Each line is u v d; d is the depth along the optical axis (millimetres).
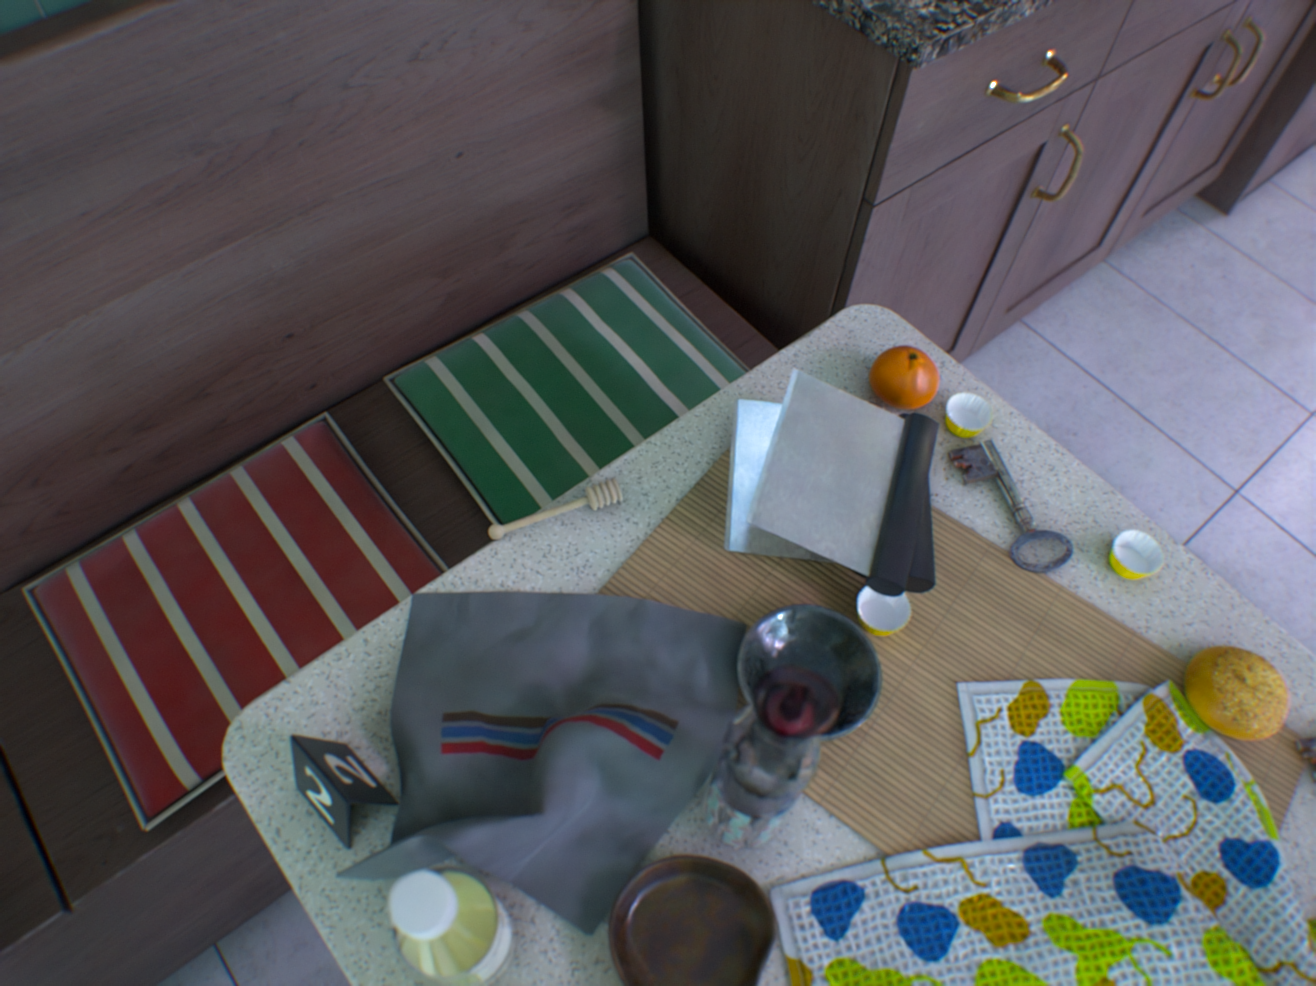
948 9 897
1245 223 2096
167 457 1088
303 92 918
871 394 828
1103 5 1076
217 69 849
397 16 930
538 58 1073
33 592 1045
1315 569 1602
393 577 1021
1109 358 1852
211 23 819
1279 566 1603
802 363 845
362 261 1096
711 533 742
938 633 702
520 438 1125
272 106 907
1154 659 695
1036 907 591
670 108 1264
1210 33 1376
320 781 576
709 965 574
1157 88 1412
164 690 941
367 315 1152
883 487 717
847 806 630
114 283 914
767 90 1090
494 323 1254
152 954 1119
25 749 947
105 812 917
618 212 1325
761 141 1150
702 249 1394
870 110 978
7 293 850
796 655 683
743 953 577
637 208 1345
